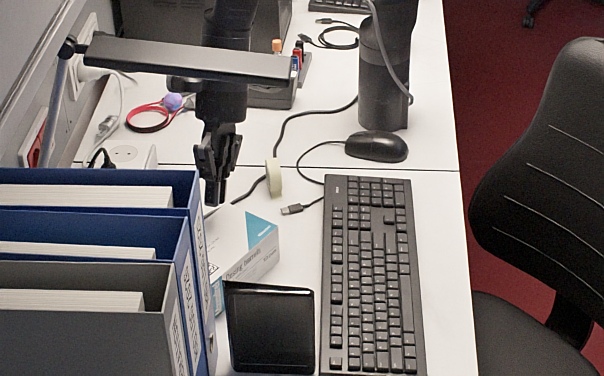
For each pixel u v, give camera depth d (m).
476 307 1.846
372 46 1.670
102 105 1.869
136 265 1.027
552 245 1.699
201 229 1.186
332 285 1.417
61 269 1.036
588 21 3.993
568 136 1.611
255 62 1.235
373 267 1.455
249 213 1.485
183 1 1.930
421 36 2.058
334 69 1.956
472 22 3.996
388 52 1.669
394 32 1.647
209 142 1.374
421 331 1.362
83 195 1.142
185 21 1.958
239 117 1.386
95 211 1.108
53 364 1.022
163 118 1.827
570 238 1.657
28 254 1.042
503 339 1.777
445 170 1.681
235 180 1.669
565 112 1.601
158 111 1.847
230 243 1.430
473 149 3.278
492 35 3.905
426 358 1.336
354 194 1.589
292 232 1.556
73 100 1.718
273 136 1.771
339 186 1.612
